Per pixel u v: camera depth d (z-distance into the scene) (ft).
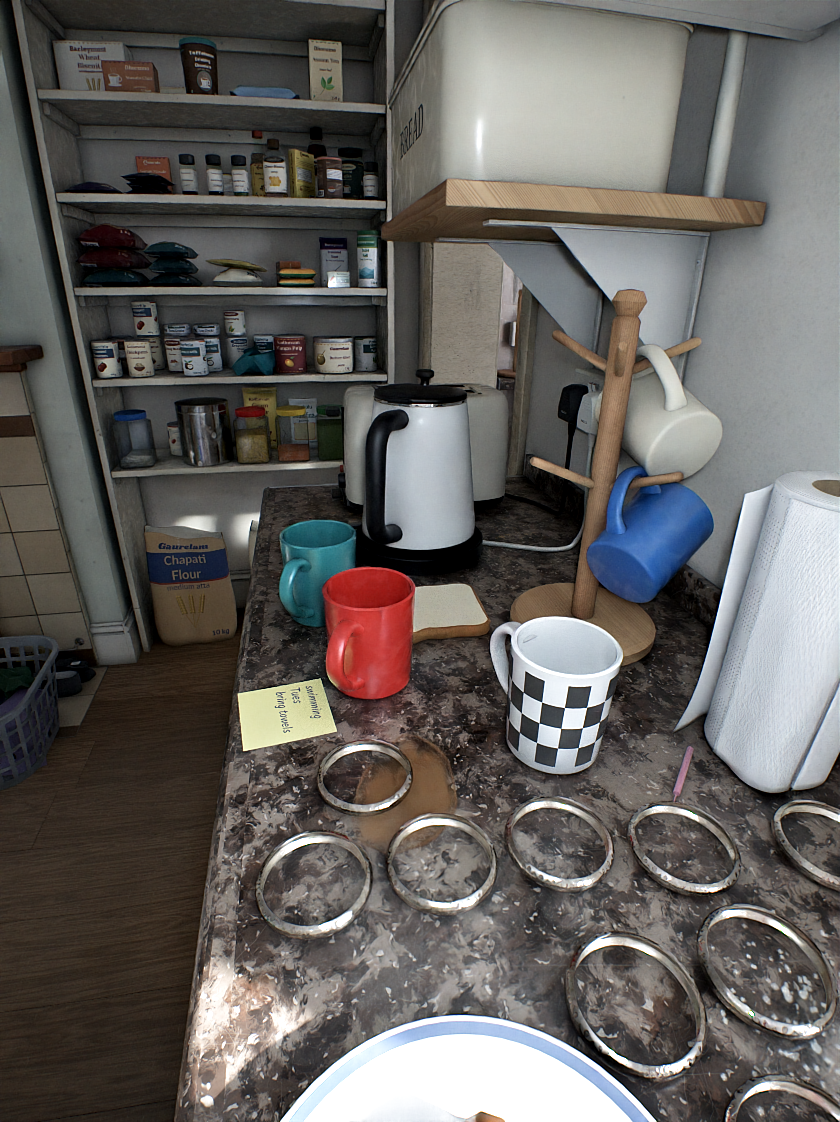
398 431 2.260
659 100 1.585
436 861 1.210
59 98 4.677
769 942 1.052
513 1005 0.957
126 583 6.823
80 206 5.285
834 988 0.942
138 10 4.809
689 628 2.075
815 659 1.217
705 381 2.050
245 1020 0.928
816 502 1.148
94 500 5.982
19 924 3.942
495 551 2.664
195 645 7.186
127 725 5.844
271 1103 0.827
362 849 1.195
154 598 6.920
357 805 1.297
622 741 1.545
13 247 4.915
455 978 0.997
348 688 1.573
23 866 4.357
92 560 6.247
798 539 1.185
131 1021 3.425
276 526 2.900
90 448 5.942
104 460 5.996
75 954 3.776
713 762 1.476
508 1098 0.810
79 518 6.029
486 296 6.212
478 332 6.360
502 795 1.374
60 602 6.276
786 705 1.278
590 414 2.482
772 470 1.777
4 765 5.127
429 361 6.409
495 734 1.566
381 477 2.122
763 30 1.446
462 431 2.331
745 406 1.869
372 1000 0.962
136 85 4.816
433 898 1.134
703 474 2.101
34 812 4.824
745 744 1.382
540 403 3.521
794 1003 0.954
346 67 5.723
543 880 1.141
